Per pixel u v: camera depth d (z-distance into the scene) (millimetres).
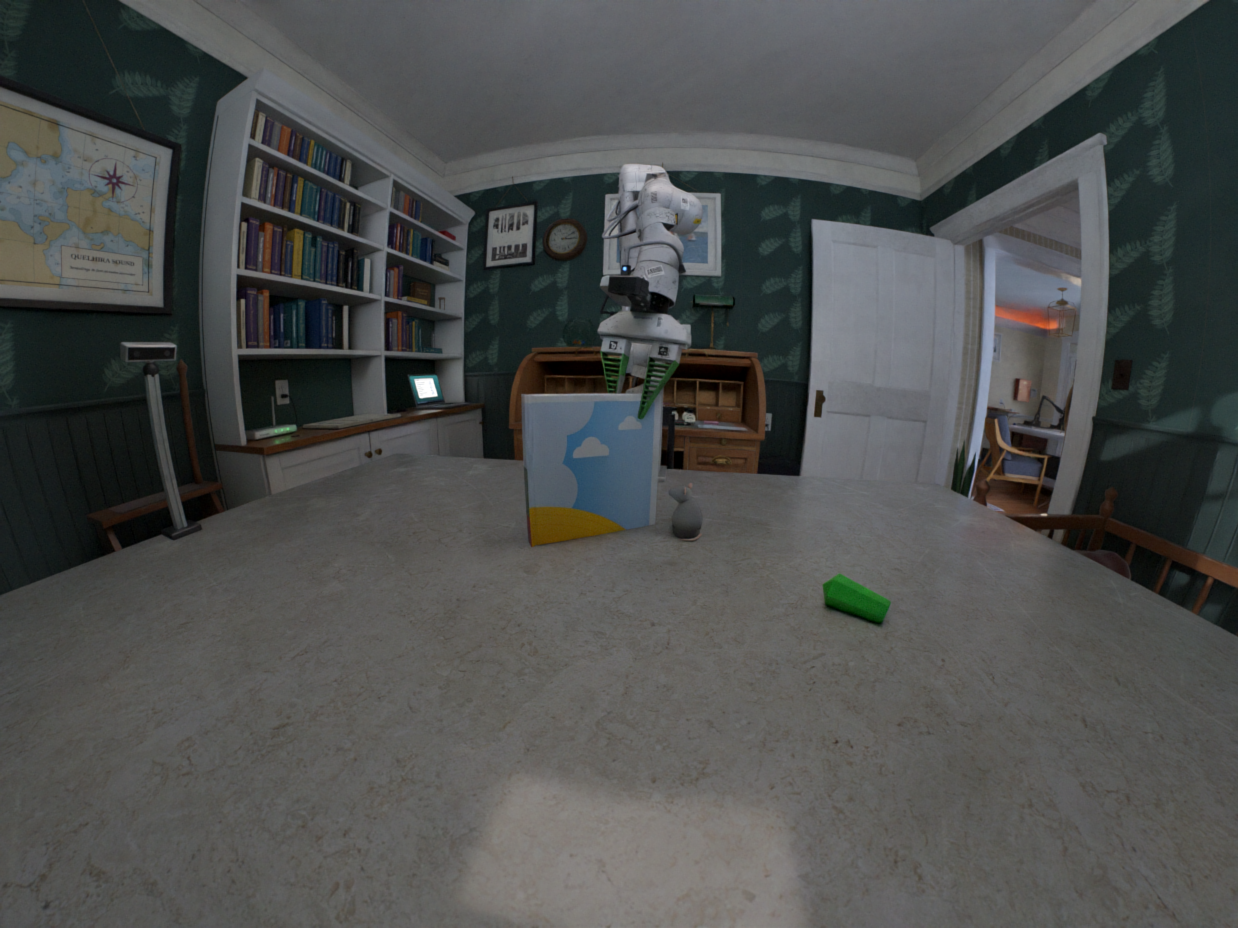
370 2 765
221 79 664
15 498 373
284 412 1363
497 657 301
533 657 306
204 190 785
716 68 1314
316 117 942
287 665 238
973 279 1866
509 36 1102
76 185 391
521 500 725
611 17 1027
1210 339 405
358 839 126
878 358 1899
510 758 201
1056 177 806
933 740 186
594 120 1829
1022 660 234
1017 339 4143
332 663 255
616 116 1788
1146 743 111
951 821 127
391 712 221
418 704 234
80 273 475
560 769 197
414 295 2095
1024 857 91
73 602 202
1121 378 715
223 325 891
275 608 308
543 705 252
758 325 2231
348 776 162
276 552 425
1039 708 179
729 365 2049
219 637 242
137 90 435
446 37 1046
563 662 302
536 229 2282
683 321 2299
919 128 1389
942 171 1527
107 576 265
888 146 1645
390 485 782
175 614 249
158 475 813
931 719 204
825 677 271
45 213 341
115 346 626
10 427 358
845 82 1228
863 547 520
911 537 545
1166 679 147
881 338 1868
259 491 1016
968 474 1938
